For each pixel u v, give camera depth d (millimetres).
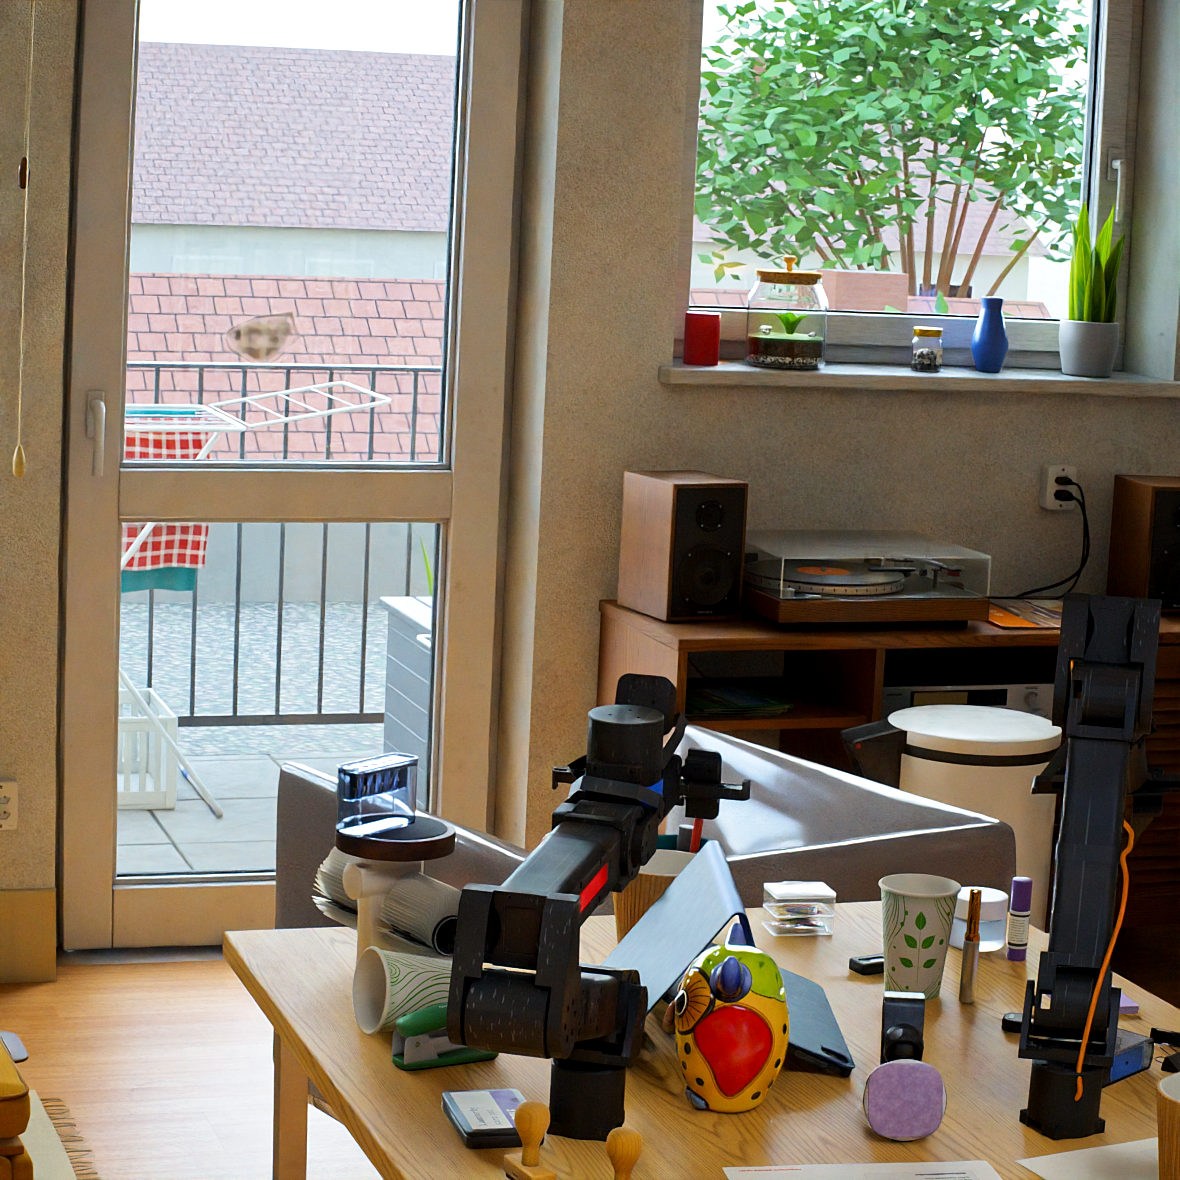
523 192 5206
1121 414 5501
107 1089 4381
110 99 4866
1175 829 5177
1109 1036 2236
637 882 2621
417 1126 2204
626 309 5115
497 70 5097
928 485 5381
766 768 3756
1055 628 5062
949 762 4606
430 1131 2194
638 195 5086
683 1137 2209
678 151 5098
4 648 4828
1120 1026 2551
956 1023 2545
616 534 5180
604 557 5180
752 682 5232
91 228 4893
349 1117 2251
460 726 5282
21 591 4822
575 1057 2195
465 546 5227
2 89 4667
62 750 5048
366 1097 2267
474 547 5234
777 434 5257
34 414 4779
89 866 5081
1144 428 5525
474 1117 2186
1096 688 2295
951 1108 2305
